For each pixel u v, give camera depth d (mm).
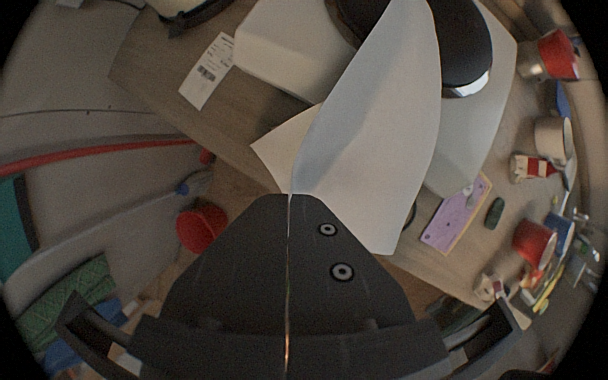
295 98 220
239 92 226
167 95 237
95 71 223
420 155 124
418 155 123
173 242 1224
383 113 99
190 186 930
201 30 209
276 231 71
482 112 132
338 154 105
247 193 1204
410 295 1241
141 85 238
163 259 1166
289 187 239
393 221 164
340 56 143
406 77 90
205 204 1263
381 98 93
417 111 104
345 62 144
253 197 1205
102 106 303
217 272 51
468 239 229
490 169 201
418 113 105
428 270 248
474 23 96
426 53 87
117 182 491
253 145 223
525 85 149
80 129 261
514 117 173
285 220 77
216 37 211
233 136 239
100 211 444
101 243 483
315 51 145
